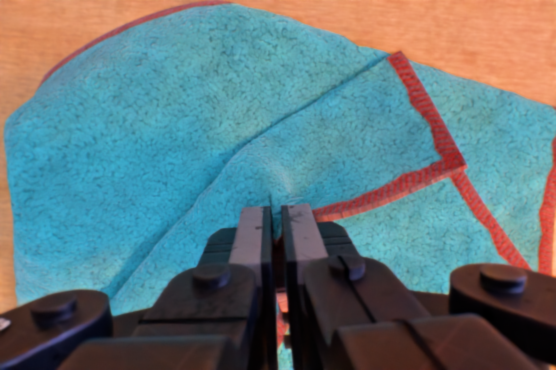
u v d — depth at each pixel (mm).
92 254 104
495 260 110
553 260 119
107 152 96
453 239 112
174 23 106
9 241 124
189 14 107
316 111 108
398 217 114
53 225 95
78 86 97
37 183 89
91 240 102
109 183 98
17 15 116
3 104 119
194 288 53
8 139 90
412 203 113
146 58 101
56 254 100
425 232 113
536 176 111
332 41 104
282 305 98
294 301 64
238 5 107
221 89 107
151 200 107
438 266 112
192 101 105
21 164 88
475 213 111
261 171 102
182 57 102
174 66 102
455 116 107
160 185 107
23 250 98
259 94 109
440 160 95
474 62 113
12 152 88
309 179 109
